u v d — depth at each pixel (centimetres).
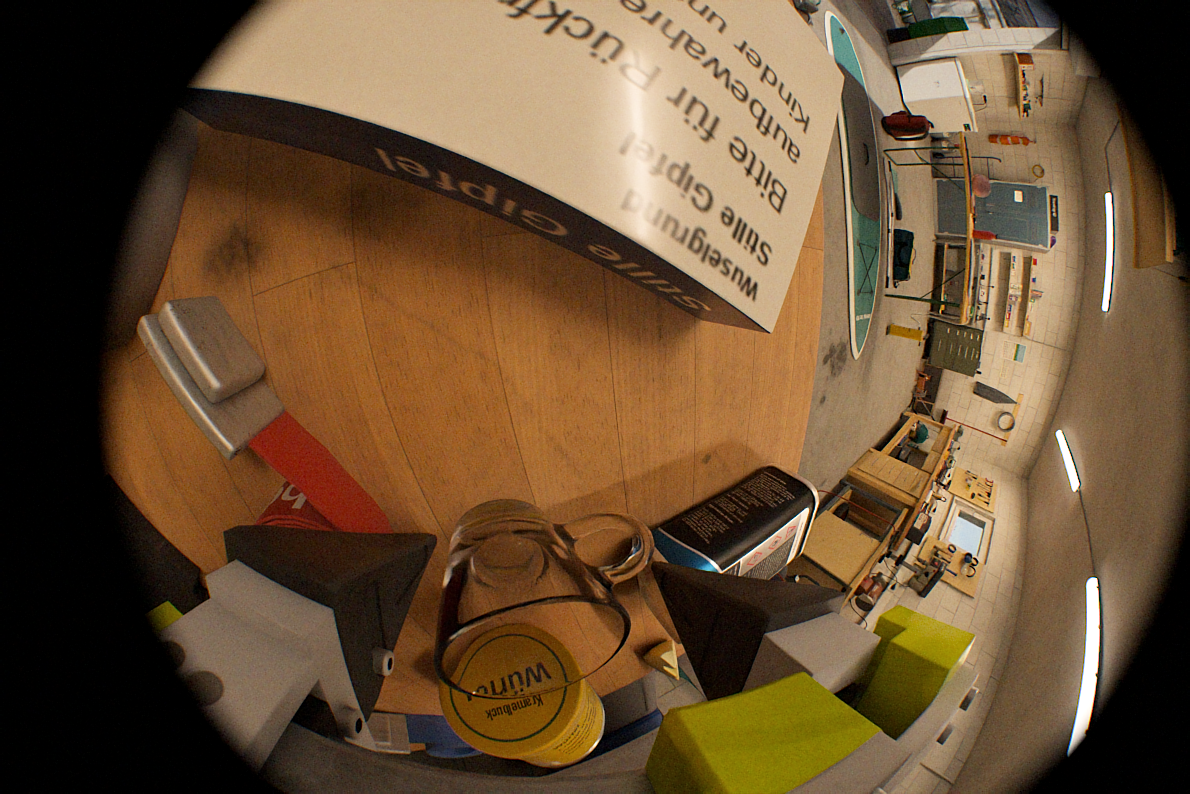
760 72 6.9
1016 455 272.5
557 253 9.7
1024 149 145.6
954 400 369.0
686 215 7.3
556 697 9.0
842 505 257.0
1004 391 287.1
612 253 8.4
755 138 7.7
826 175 140.5
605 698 34.9
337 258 5.8
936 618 153.6
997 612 125.4
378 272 6.7
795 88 7.8
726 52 6.1
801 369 19.5
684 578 7.8
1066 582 65.9
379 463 8.1
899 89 180.4
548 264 9.6
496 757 38.5
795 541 17.2
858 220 166.7
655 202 6.8
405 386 8.2
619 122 5.6
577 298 10.5
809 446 210.4
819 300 18.6
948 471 323.2
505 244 8.7
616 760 16.0
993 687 70.7
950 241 313.6
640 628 19.5
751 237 8.7
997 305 274.4
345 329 6.6
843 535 213.0
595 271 10.6
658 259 7.5
